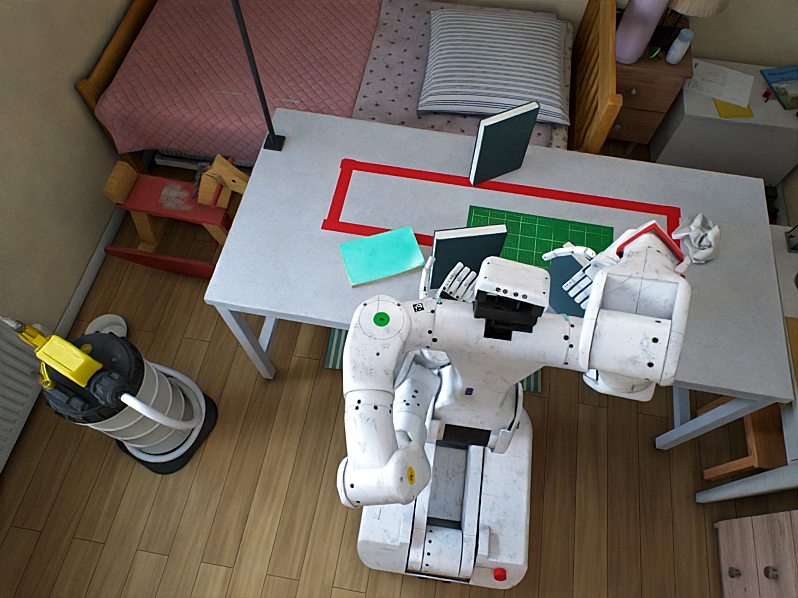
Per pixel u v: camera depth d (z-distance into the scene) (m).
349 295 1.558
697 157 2.559
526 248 1.633
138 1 2.356
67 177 2.157
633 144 2.704
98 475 2.049
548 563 1.943
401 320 0.975
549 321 1.003
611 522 2.007
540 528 1.994
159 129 2.216
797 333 1.626
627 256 0.829
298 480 2.053
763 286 1.593
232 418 2.152
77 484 2.034
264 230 1.649
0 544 1.941
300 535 1.970
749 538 1.759
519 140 1.631
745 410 1.596
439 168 1.765
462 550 1.614
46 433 2.114
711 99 2.378
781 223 2.565
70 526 1.970
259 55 2.291
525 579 1.920
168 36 2.329
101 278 2.416
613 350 0.715
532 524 1.999
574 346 0.988
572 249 1.175
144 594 1.880
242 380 2.221
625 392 0.833
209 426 2.121
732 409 1.634
